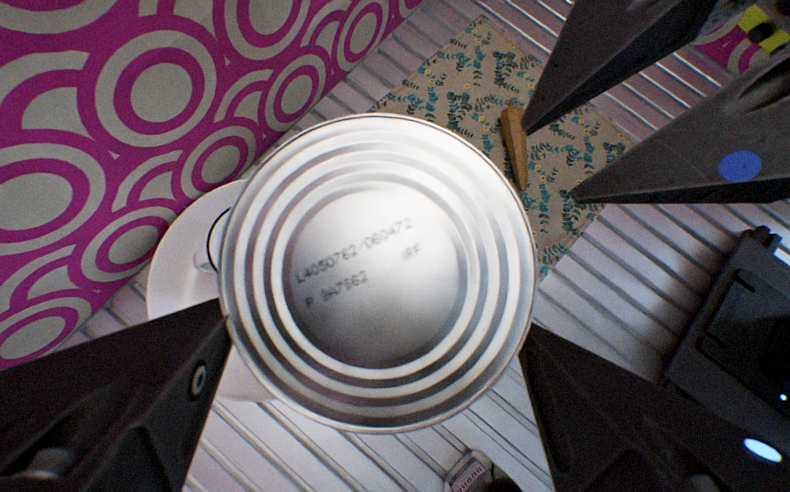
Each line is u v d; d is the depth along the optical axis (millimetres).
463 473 389
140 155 335
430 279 86
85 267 371
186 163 389
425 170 85
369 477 413
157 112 319
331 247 87
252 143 460
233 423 423
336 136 86
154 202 389
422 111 530
